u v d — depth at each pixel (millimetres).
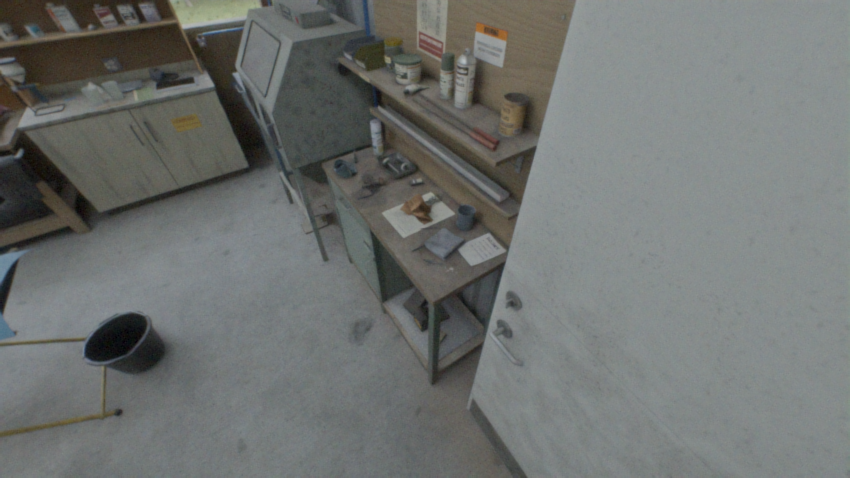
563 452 1043
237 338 2121
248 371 1969
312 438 1714
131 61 2820
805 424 440
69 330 2182
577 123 562
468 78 1132
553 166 642
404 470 1611
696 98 408
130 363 1848
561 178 636
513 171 1228
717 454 571
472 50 1158
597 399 797
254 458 1656
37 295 2387
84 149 2575
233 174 3386
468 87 1154
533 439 1201
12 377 1967
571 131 578
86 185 2716
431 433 1721
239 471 1619
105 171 2730
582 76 523
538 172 682
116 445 1707
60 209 2646
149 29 2764
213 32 2991
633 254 565
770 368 450
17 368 2005
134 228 2876
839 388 395
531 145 1015
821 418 422
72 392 1899
